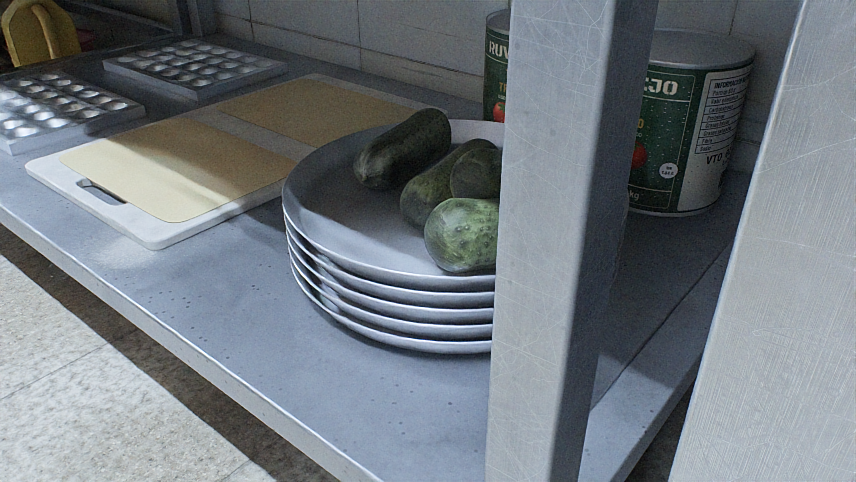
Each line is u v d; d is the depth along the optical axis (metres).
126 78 1.182
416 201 0.558
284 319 0.589
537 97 0.242
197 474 0.688
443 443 0.468
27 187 0.812
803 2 0.137
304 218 0.614
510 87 0.248
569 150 0.242
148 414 0.760
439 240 0.478
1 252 1.058
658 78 0.676
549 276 0.273
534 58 0.236
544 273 0.274
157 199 0.753
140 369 0.825
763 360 0.174
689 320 0.587
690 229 0.724
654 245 0.696
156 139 0.904
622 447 0.465
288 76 1.191
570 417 0.321
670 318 0.590
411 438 0.472
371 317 0.536
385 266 0.545
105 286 0.640
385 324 0.538
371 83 1.157
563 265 0.266
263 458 0.706
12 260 1.037
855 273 0.151
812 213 0.152
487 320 0.528
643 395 0.508
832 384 0.165
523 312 0.292
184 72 1.151
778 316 0.167
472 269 0.490
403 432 0.477
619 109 0.242
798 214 0.154
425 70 1.166
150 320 0.597
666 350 0.553
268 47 1.357
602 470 0.448
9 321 0.906
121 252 0.685
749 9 0.797
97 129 0.968
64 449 0.717
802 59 0.140
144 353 0.850
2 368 0.826
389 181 0.632
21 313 0.922
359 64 1.266
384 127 0.750
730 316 0.175
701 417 0.195
